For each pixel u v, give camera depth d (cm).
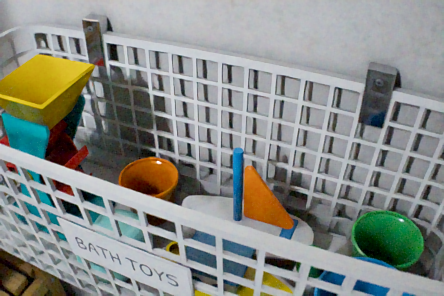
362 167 39.0
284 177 43.5
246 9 34.5
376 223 38.4
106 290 35.3
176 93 42.6
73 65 36.9
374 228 38.7
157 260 27.5
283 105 38.6
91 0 39.9
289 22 33.8
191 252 33.3
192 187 49.8
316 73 34.2
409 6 29.1
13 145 37.7
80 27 42.5
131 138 49.1
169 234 25.4
